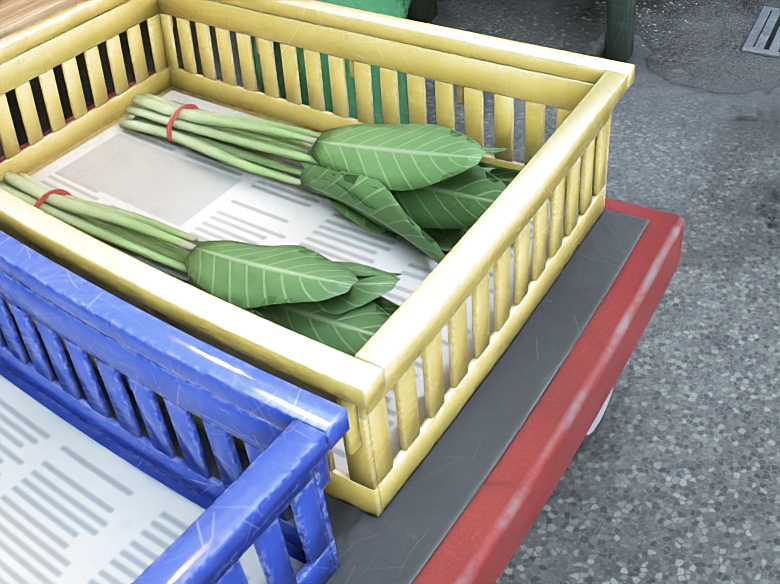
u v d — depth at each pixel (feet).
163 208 1.871
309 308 1.401
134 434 1.199
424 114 1.999
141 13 2.266
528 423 1.340
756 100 3.394
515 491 1.211
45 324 1.201
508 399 1.381
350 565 1.075
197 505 1.148
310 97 2.154
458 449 1.282
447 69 1.921
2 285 1.234
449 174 1.632
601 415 1.894
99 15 2.139
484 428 1.322
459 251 1.227
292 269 1.436
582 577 1.556
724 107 3.355
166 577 0.722
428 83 3.616
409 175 1.704
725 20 4.108
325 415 0.942
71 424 1.280
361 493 1.146
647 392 2.047
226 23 2.208
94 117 2.168
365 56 2.020
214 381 0.997
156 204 1.885
